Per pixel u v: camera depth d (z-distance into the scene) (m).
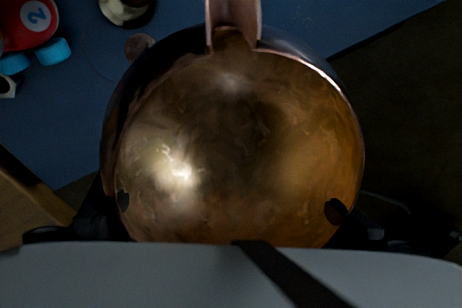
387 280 0.067
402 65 1.372
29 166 0.492
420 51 1.340
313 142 0.169
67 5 0.372
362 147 0.125
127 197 0.147
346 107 0.142
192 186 0.178
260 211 0.176
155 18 0.375
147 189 0.164
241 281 0.061
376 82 1.415
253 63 0.163
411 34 1.307
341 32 0.374
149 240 0.146
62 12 0.376
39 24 0.347
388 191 1.712
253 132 0.180
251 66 0.165
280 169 0.179
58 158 0.482
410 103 1.457
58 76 0.416
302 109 0.169
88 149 0.472
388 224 1.829
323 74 0.114
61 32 0.388
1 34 0.327
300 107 0.169
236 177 0.182
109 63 0.405
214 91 0.171
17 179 0.561
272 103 0.174
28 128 0.458
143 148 0.165
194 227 0.169
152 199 0.164
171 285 0.058
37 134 0.462
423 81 1.403
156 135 0.168
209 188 0.180
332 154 0.160
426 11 1.262
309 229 0.155
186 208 0.173
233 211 0.177
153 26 0.380
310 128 0.169
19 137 0.466
